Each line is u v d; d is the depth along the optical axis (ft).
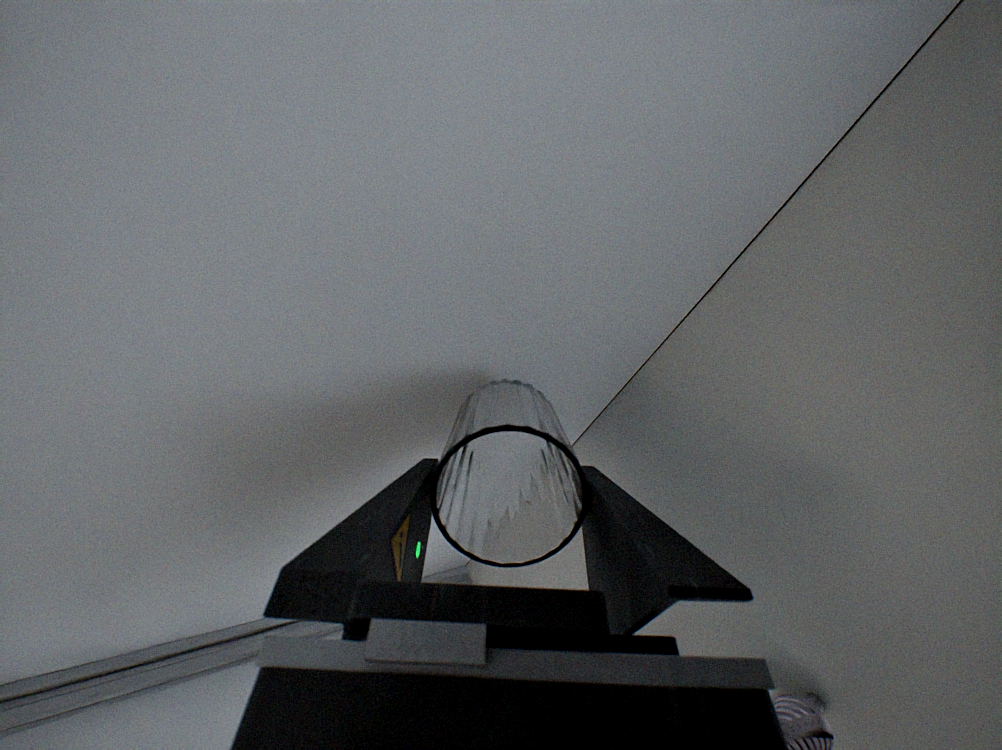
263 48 0.378
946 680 0.654
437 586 0.257
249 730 0.215
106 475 0.650
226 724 1.156
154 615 1.020
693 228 0.827
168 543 0.840
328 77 0.414
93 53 0.335
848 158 0.809
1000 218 0.642
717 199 0.795
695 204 0.779
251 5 0.355
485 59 0.461
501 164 0.559
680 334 1.078
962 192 0.678
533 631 0.254
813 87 0.692
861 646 0.743
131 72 0.353
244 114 0.406
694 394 1.036
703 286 1.000
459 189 0.560
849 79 0.714
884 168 0.763
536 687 0.233
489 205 0.597
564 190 0.632
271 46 0.379
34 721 0.970
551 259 0.725
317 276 0.563
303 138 0.442
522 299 0.766
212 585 1.034
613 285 0.850
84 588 0.829
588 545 0.508
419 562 0.478
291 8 0.367
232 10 0.352
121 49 0.340
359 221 0.533
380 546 0.312
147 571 0.878
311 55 0.396
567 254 0.732
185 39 0.352
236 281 0.521
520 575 1.528
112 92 0.356
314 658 0.240
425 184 0.535
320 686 0.230
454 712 0.224
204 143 0.409
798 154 0.800
